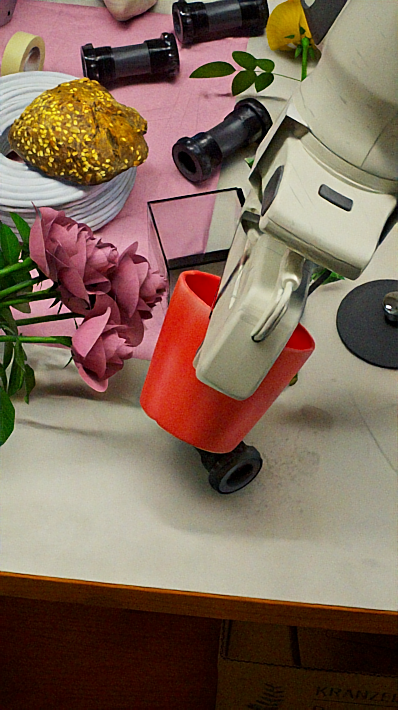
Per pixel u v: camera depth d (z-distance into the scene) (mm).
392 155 734
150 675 1571
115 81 1275
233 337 751
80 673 1571
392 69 699
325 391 1053
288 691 1371
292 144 741
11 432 966
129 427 1029
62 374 1060
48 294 984
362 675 1320
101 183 1106
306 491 996
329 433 1028
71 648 1591
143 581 948
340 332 1083
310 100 741
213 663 1581
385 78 702
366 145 729
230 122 1188
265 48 1308
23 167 1123
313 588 946
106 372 959
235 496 992
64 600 974
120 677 1568
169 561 958
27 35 1234
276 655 1580
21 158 1209
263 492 995
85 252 926
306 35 1262
